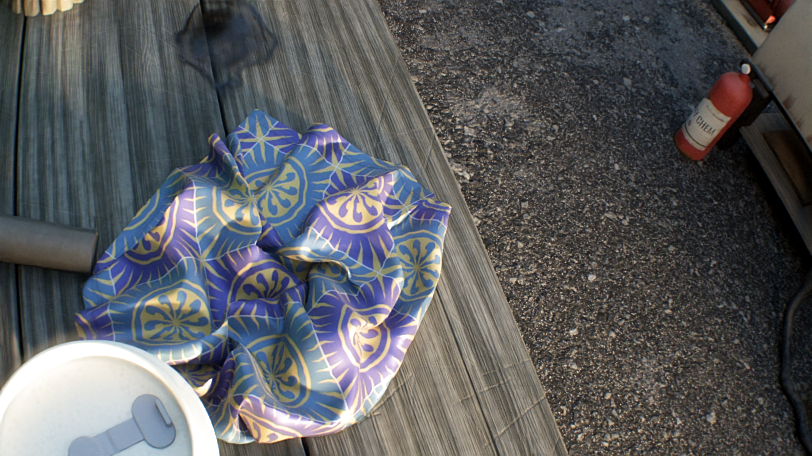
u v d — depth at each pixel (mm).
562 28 1977
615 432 1317
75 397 218
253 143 431
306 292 371
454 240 430
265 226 382
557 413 1311
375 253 390
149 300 339
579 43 1958
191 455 209
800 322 1604
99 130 410
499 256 1475
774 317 1588
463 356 390
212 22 481
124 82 435
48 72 424
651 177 1728
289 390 342
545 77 1829
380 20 524
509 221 1532
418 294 392
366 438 351
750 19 2297
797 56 1491
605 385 1369
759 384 1465
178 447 219
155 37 463
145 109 427
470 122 1664
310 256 377
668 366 1431
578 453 1275
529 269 1476
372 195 398
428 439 359
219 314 366
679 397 1395
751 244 1702
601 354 1407
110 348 221
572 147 1708
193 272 350
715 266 1623
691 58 2094
